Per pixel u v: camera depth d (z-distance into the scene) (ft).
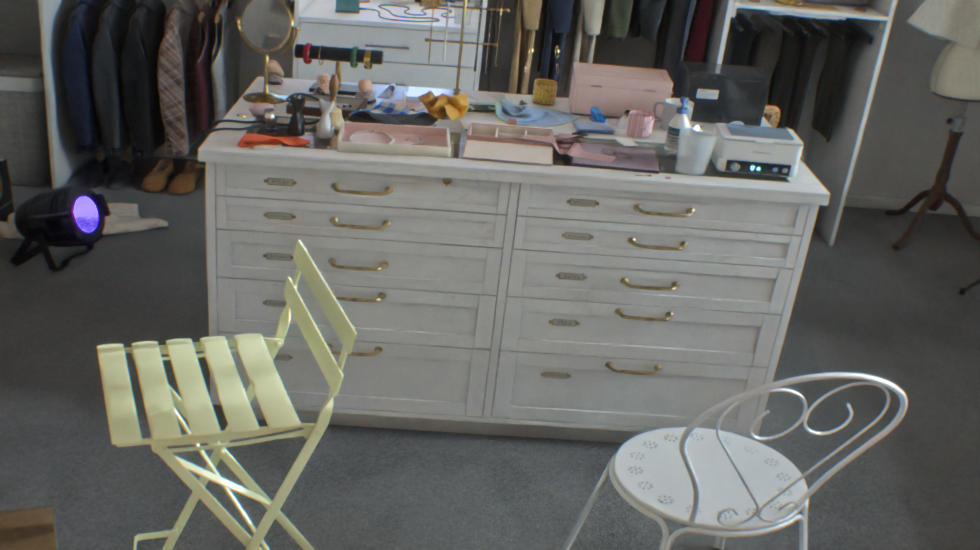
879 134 17.176
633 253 9.466
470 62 14.757
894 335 13.309
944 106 16.942
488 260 9.510
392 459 10.067
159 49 15.865
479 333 9.856
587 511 8.394
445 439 10.446
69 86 15.066
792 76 15.391
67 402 10.531
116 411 6.169
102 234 13.461
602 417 10.277
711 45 15.138
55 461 9.614
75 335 11.790
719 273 9.551
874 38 14.839
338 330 6.117
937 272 15.344
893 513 9.809
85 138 15.459
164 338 11.882
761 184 9.222
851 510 9.812
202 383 6.535
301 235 9.413
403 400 10.205
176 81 15.048
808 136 17.208
